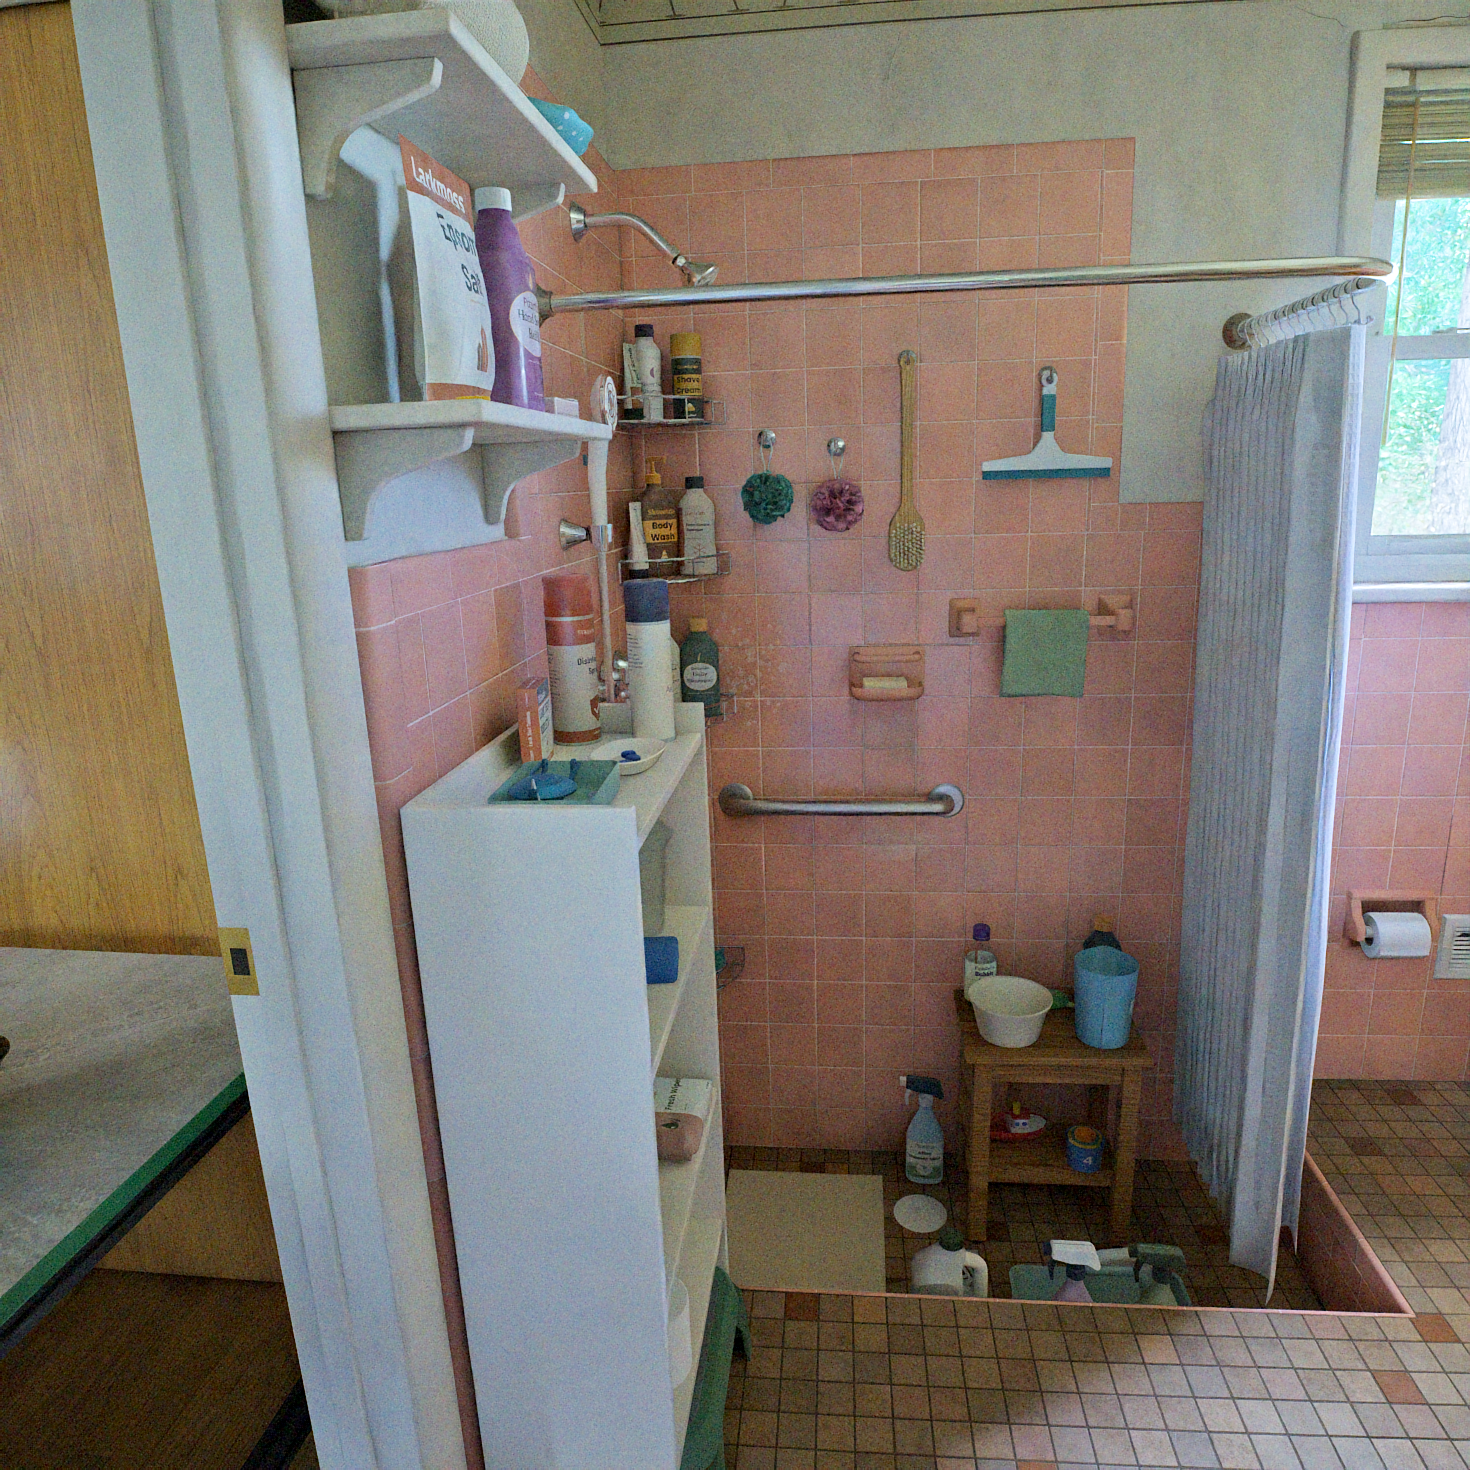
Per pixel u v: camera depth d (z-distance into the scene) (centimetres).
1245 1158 181.9
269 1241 171.8
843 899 225.6
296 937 93.1
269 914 91.5
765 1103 240.6
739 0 185.8
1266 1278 197.1
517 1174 107.0
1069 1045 200.7
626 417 189.9
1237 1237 186.1
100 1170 96.1
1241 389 174.3
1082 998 198.8
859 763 217.5
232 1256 173.6
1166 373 193.9
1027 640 197.4
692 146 192.9
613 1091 103.2
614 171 194.0
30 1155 98.5
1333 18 176.2
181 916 157.6
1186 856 214.6
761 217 192.9
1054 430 194.0
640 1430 114.1
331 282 91.6
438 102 93.4
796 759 218.8
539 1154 106.1
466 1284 111.5
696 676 210.0
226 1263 174.1
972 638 208.4
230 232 78.1
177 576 85.6
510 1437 116.4
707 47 188.4
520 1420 115.6
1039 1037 203.9
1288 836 165.2
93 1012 126.4
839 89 187.8
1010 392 195.9
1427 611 197.5
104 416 139.0
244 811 89.2
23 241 134.2
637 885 97.5
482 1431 116.7
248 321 79.7
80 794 154.2
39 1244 86.4
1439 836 208.0
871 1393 150.6
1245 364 173.3
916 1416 146.6
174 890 156.5
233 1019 123.9
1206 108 182.1
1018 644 197.7
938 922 224.5
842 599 209.3
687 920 141.9
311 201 88.0
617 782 112.8
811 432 201.7
